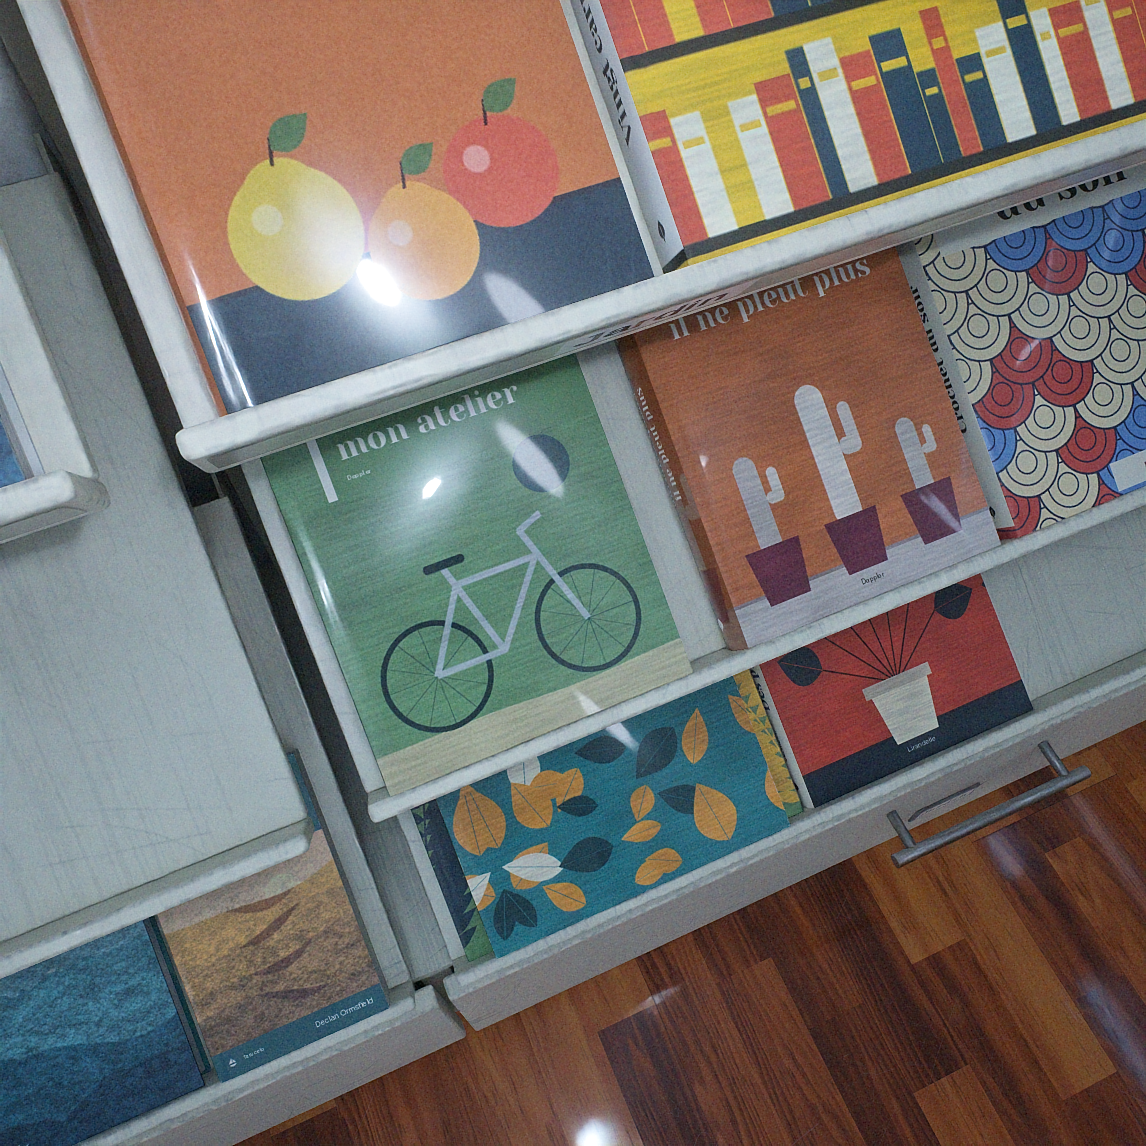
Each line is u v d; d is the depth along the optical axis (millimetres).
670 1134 957
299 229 326
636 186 369
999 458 583
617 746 746
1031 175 368
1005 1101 969
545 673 521
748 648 549
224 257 321
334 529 503
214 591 526
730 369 552
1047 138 380
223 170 320
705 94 351
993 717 819
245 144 322
